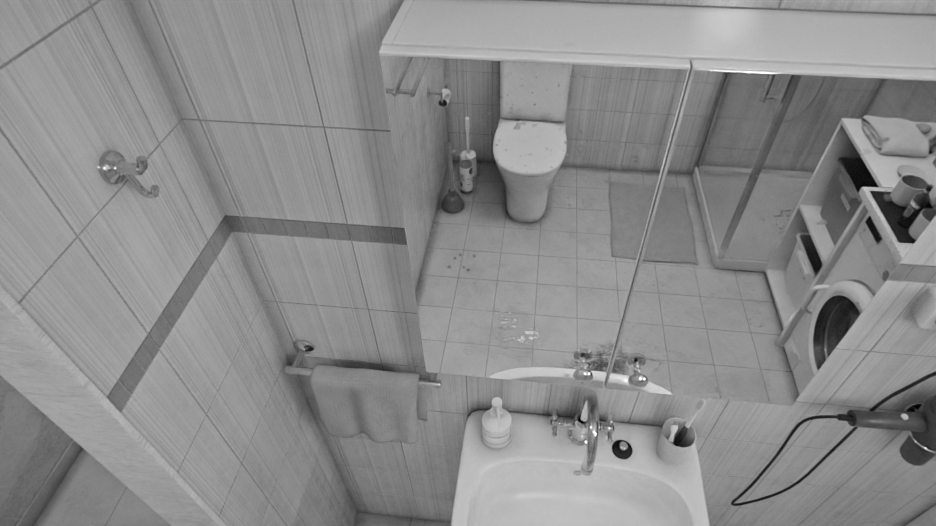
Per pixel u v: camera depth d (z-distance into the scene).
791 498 1.592
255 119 0.867
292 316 1.229
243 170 0.944
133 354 0.812
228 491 1.113
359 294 1.148
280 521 1.375
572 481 1.376
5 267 0.604
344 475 1.831
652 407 1.331
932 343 1.062
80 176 0.694
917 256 0.916
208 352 1.005
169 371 0.898
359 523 2.036
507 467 1.341
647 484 1.323
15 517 1.968
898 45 0.604
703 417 1.338
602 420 1.399
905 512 1.576
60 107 0.658
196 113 0.873
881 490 1.499
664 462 1.319
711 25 0.641
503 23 0.649
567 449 1.342
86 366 0.727
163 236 0.859
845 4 0.658
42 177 0.641
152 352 0.854
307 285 1.146
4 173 0.595
